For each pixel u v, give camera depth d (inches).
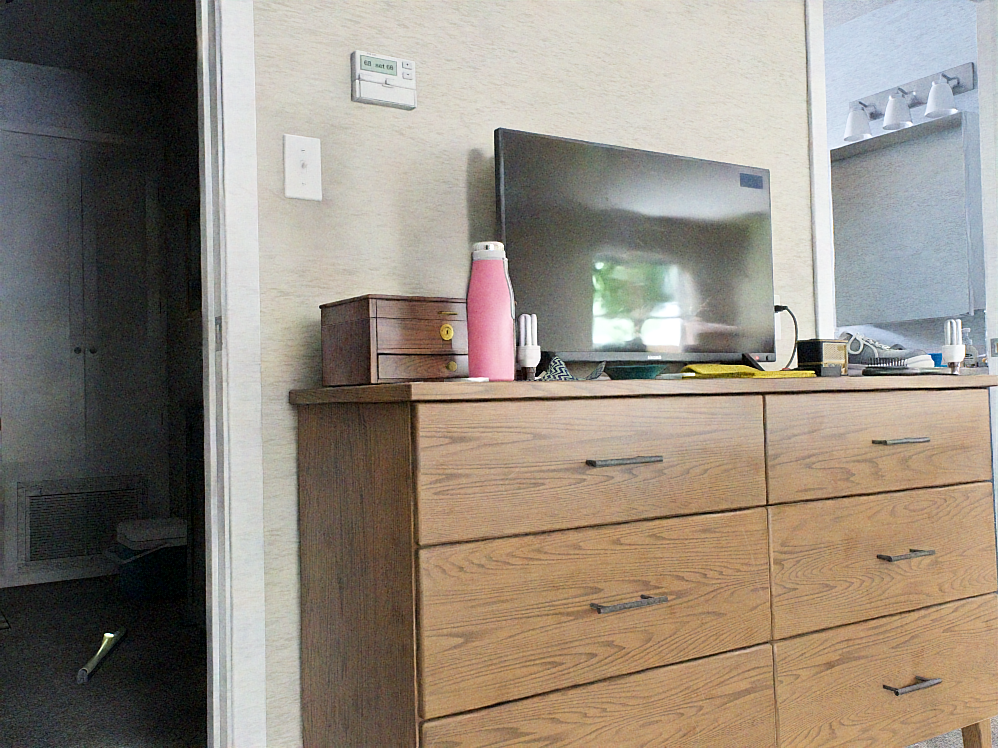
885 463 71.50
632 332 74.66
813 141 95.70
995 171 119.41
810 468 66.98
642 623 58.12
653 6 85.45
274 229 65.51
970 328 148.02
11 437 171.39
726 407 62.79
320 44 67.94
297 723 64.95
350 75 69.10
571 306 71.52
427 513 50.45
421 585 50.13
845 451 69.09
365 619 55.77
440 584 50.69
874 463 70.80
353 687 57.26
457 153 73.72
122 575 161.18
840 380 68.12
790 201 94.30
